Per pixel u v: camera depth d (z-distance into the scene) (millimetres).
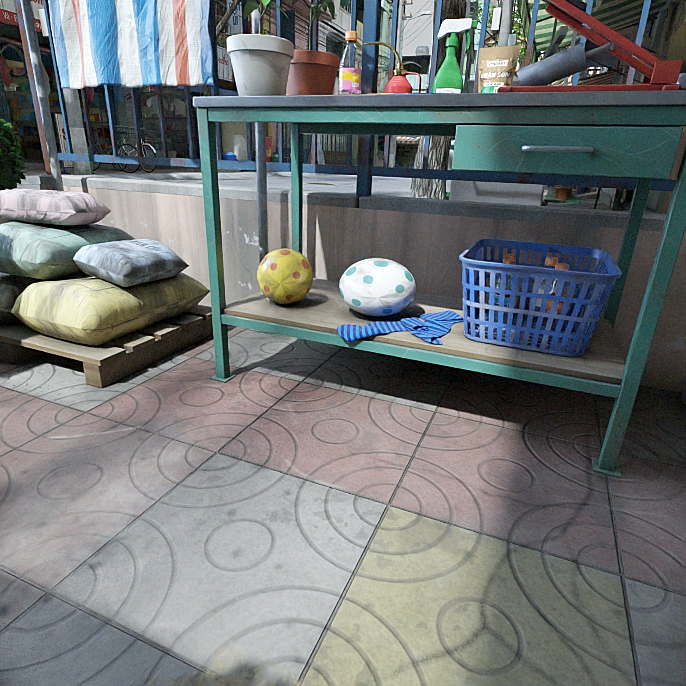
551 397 1355
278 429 1144
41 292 1350
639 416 1269
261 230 1660
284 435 1120
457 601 712
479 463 1043
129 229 2049
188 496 909
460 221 1504
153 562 760
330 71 1329
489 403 1307
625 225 1333
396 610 694
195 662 613
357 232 1649
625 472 1032
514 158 893
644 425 1225
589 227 1370
